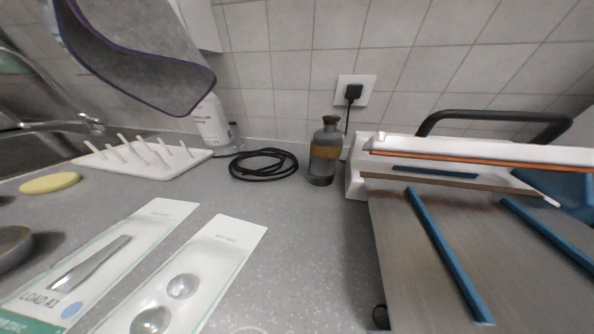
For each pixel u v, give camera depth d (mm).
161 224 244
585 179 192
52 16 410
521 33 277
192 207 275
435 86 355
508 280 125
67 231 234
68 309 155
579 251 138
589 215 193
